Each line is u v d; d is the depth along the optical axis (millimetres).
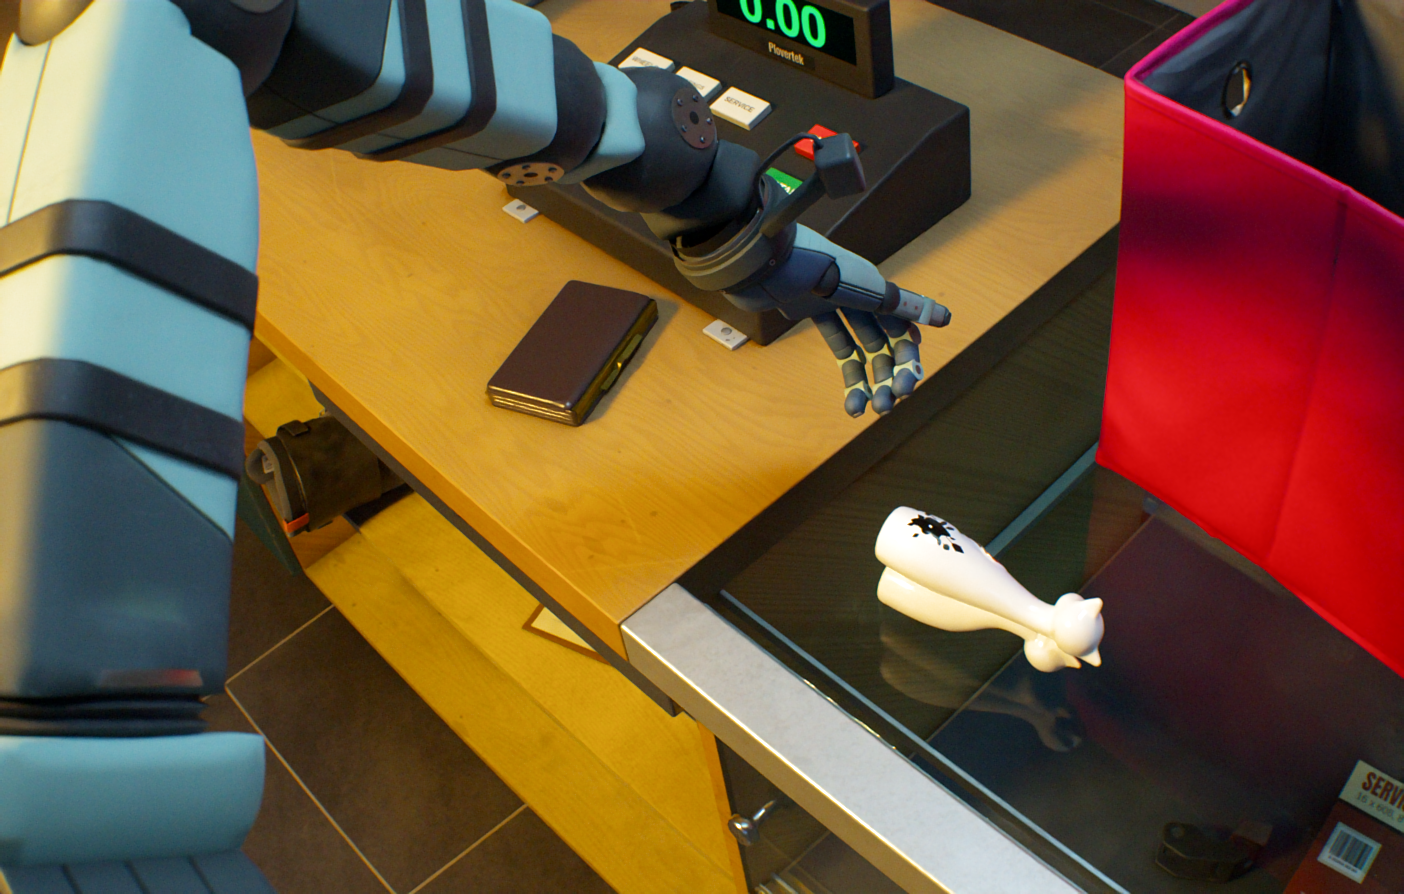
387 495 1569
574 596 831
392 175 1176
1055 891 636
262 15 372
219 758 316
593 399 926
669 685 789
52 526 293
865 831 684
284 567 2166
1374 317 581
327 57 422
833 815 706
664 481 873
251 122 455
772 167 990
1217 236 641
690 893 1548
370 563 1987
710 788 1243
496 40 511
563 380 924
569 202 1044
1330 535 683
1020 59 1178
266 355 1765
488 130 513
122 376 315
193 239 346
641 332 968
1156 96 622
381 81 444
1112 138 1075
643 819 1629
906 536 720
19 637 284
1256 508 725
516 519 867
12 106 346
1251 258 630
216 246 354
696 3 1147
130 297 323
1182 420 738
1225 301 663
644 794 1247
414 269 1071
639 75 616
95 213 316
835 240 944
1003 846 660
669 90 612
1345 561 682
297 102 444
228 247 358
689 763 1265
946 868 656
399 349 1003
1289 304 626
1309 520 692
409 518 1539
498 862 1740
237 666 2032
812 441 879
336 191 1172
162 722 308
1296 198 583
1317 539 693
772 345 949
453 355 989
